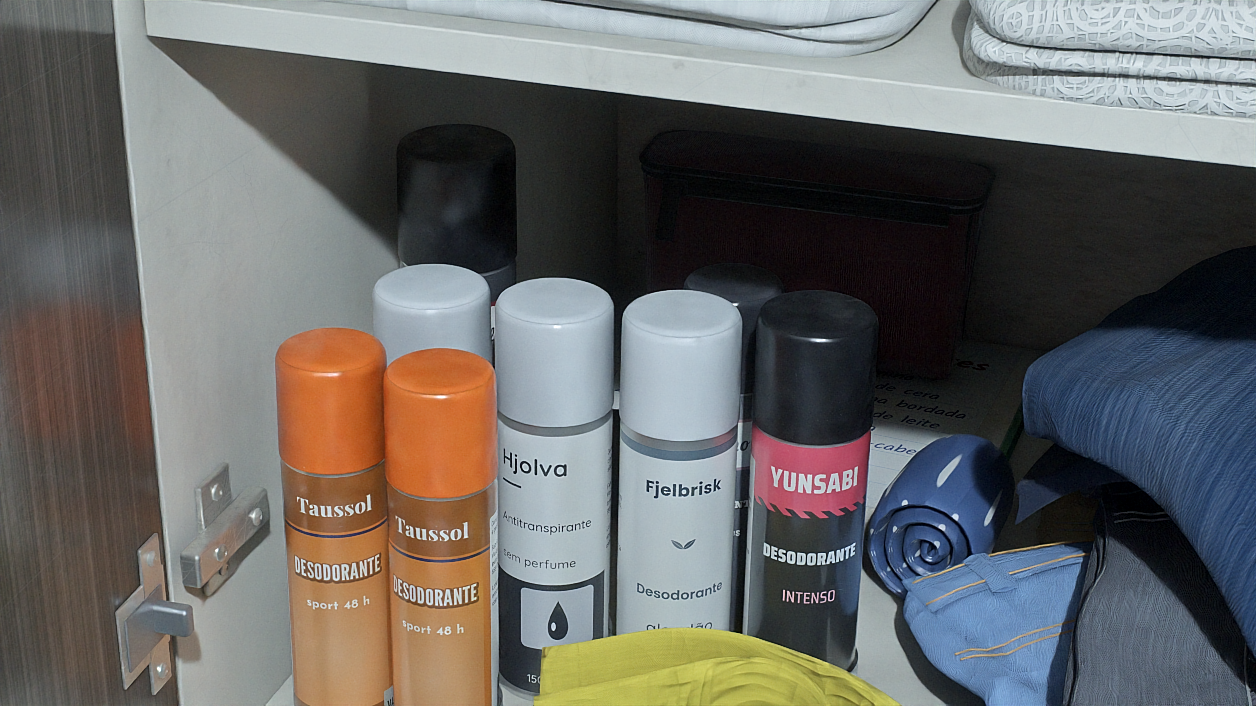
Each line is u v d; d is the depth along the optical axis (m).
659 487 0.888
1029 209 1.246
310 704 0.906
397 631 0.877
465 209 0.932
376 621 0.893
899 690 0.956
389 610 0.899
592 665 0.876
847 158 1.202
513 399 0.887
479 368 0.841
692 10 0.710
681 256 1.234
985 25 0.683
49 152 0.702
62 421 0.731
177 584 0.849
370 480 0.865
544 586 0.918
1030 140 0.683
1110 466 0.835
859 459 0.883
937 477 1.006
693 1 0.708
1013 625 0.926
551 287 0.898
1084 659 0.831
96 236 0.738
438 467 0.835
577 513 0.906
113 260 0.751
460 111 1.063
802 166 1.198
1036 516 1.098
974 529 0.992
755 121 1.277
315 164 0.916
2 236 0.681
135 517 0.790
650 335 0.863
